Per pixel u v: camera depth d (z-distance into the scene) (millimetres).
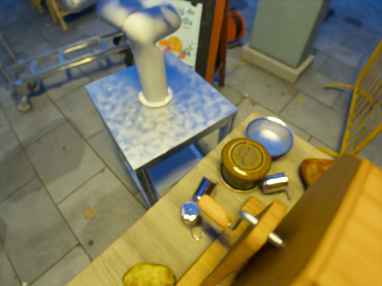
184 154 1197
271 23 1749
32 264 1069
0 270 1029
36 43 2479
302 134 1572
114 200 1301
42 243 1141
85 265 1080
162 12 581
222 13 1123
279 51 1856
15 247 1118
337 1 3171
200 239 472
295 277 129
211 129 756
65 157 1490
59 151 1521
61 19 2505
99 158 1482
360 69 2056
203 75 1392
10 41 2574
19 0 3583
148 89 730
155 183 1097
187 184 551
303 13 1513
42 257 1095
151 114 764
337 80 1944
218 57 1604
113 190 1340
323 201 202
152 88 725
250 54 2041
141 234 480
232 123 822
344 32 2522
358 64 2111
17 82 1589
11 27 2847
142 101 790
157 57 643
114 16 616
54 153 1511
